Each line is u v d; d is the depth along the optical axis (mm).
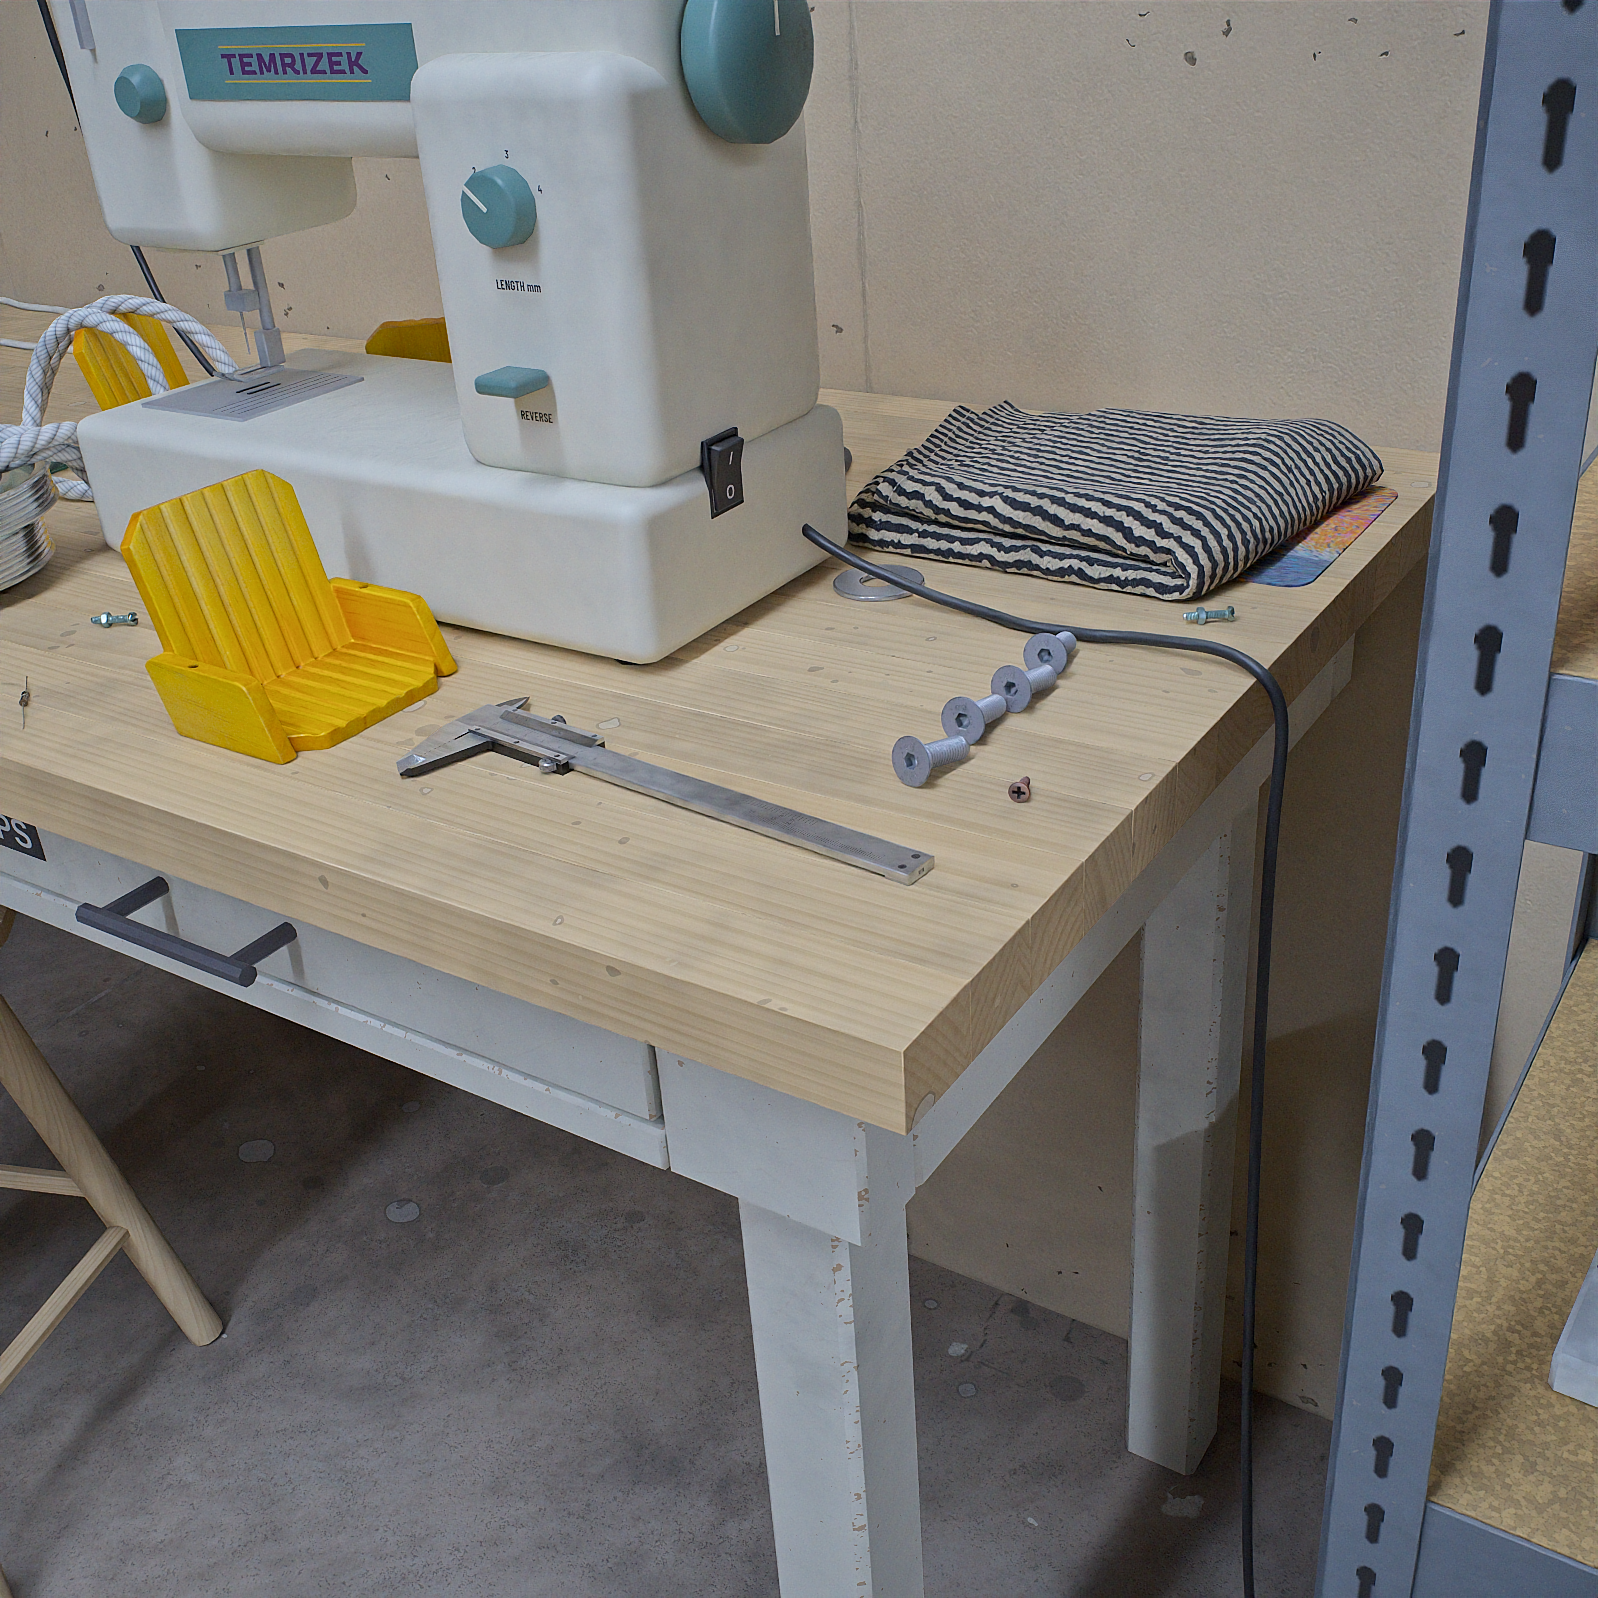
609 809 651
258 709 697
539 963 584
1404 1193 624
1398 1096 608
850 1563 796
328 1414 1392
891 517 872
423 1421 1379
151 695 776
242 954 735
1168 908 1069
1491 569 510
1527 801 535
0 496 867
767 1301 745
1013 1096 1360
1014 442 930
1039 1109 1351
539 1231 1567
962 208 1061
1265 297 982
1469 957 569
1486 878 554
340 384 925
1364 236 939
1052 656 730
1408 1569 702
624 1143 688
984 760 667
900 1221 744
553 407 735
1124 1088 1293
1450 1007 581
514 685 760
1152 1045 1122
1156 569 800
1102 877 613
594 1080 681
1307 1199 1243
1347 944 1134
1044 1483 1288
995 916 567
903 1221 747
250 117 792
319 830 651
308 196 881
